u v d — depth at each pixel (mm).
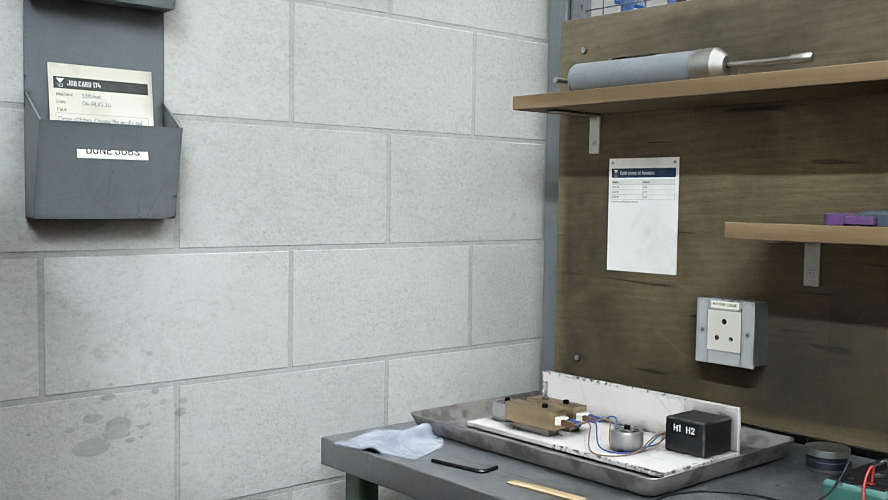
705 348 1584
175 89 1463
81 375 1394
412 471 1409
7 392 1329
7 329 1324
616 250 1770
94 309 1401
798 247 1505
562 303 1873
